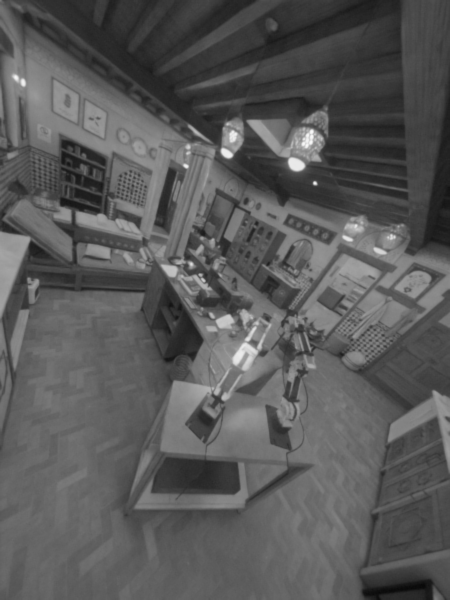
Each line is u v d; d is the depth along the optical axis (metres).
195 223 6.512
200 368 1.449
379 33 1.071
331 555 1.330
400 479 1.748
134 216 5.371
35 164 3.807
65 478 1.109
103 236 3.635
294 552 1.262
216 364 1.300
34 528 0.935
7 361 1.102
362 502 1.734
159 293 2.131
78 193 4.422
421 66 0.829
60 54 3.233
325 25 1.127
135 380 1.784
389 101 1.401
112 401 1.552
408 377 3.517
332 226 4.599
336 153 2.273
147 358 2.045
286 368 2.996
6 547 0.867
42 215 2.260
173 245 3.063
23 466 1.081
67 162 4.027
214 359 1.319
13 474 1.044
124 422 1.467
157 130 4.537
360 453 2.202
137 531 1.060
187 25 1.668
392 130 1.622
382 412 3.115
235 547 1.168
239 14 1.242
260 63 1.536
